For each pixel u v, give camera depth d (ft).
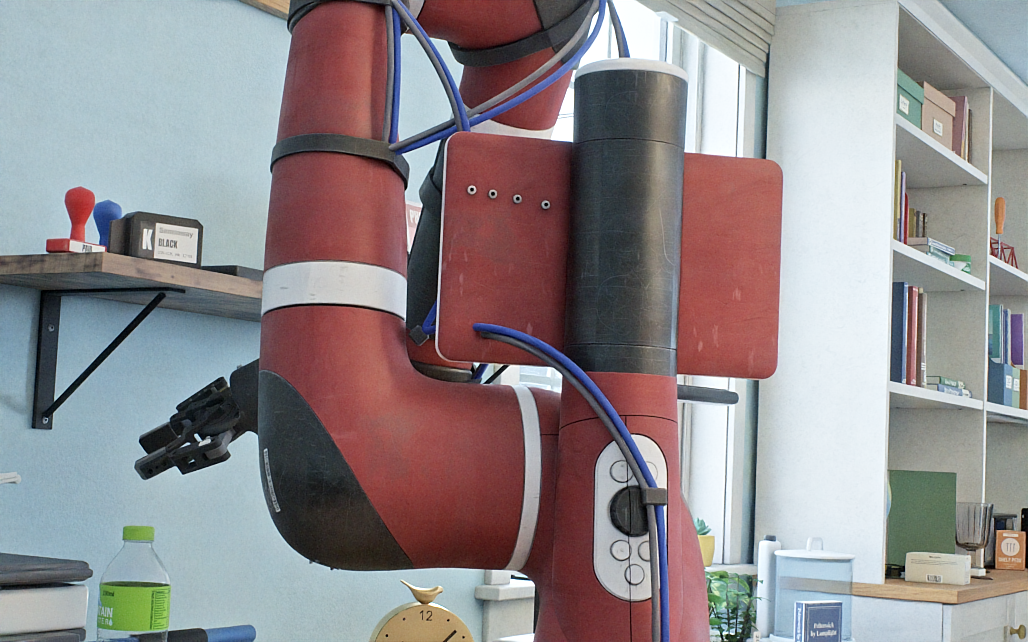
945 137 12.582
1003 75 13.333
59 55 5.735
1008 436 15.485
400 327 3.757
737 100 11.142
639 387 3.508
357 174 3.728
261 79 6.704
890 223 10.901
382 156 3.740
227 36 6.519
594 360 3.527
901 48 12.210
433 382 3.746
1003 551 13.159
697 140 11.207
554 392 3.811
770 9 11.221
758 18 11.066
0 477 3.883
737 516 10.982
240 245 6.584
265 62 6.727
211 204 6.432
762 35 11.167
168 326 6.215
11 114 5.543
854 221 11.036
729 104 11.163
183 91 6.293
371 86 3.793
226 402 5.278
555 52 4.165
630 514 3.438
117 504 5.975
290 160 3.768
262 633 6.697
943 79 13.098
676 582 3.506
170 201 6.227
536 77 3.864
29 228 5.611
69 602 3.857
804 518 11.026
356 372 3.617
